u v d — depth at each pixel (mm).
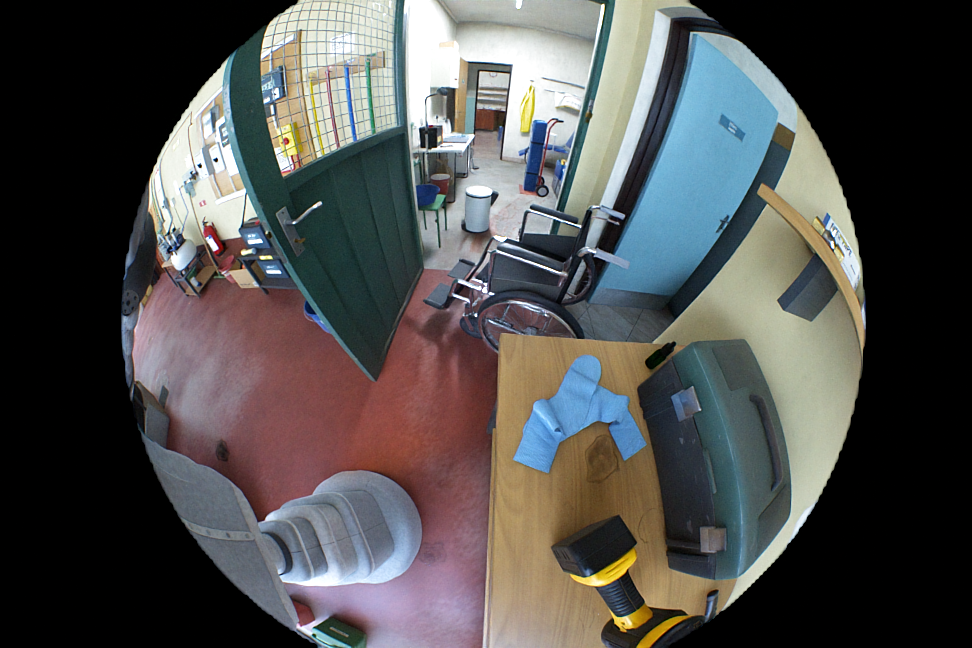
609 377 428
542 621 152
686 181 924
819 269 100
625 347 477
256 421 939
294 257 543
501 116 6973
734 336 398
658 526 244
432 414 1185
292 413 1037
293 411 1046
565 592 187
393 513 717
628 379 427
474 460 1056
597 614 150
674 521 226
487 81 5877
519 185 3322
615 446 342
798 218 110
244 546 114
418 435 1104
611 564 144
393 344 1427
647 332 1690
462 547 773
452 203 2716
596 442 347
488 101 6519
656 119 733
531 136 2554
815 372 157
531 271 1243
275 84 538
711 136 674
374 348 1219
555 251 1356
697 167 841
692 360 275
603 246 1411
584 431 359
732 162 738
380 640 307
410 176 1230
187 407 759
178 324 1142
